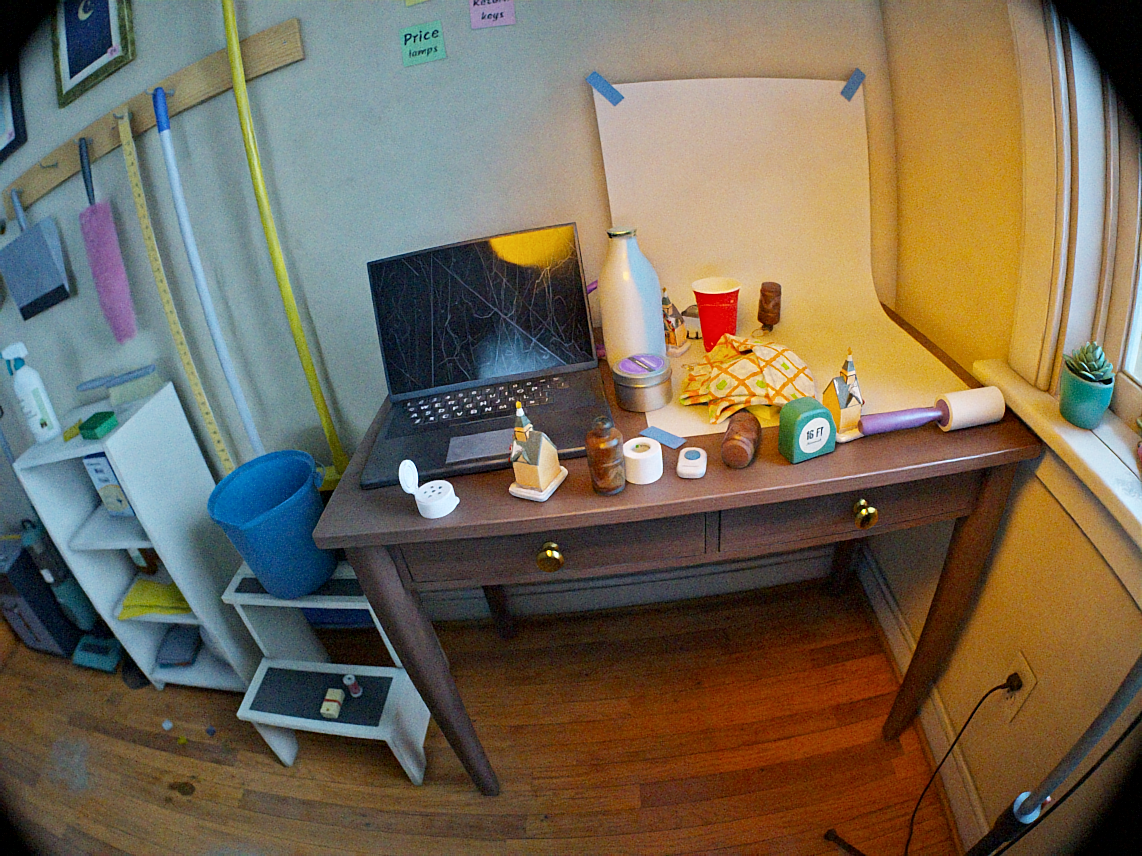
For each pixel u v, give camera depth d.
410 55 0.854
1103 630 0.472
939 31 0.609
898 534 1.168
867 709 1.073
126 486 0.971
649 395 0.788
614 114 0.896
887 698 1.081
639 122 0.902
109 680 1.393
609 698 1.254
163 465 1.100
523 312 0.891
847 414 0.657
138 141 0.894
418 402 0.901
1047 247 0.521
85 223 0.901
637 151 0.929
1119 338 0.492
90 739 1.180
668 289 1.048
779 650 1.275
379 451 0.792
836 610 1.335
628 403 0.804
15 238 0.902
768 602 1.410
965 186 0.705
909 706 0.919
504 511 0.663
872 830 0.831
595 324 1.116
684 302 1.045
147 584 1.305
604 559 0.725
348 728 1.011
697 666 1.288
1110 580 0.468
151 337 1.130
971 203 0.703
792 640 1.291
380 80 0.878
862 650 1.212
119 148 0.895
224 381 1.189
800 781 0.975
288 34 0.802
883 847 0.791
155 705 1.314
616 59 0.859
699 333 0.991
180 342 1.086
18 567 1.301
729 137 0.905
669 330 0.931
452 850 0.965
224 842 0.957
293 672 1.144
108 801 1.004
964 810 0.741
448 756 1.169
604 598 1.458
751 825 0.919
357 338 1.138
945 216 0.792
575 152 0.950
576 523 0.649
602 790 1.054
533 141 0.942
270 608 1.216
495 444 0.757
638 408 0.800
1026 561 0.674
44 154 0.869
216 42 0.805
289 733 1.184
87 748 1.149
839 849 0.820
